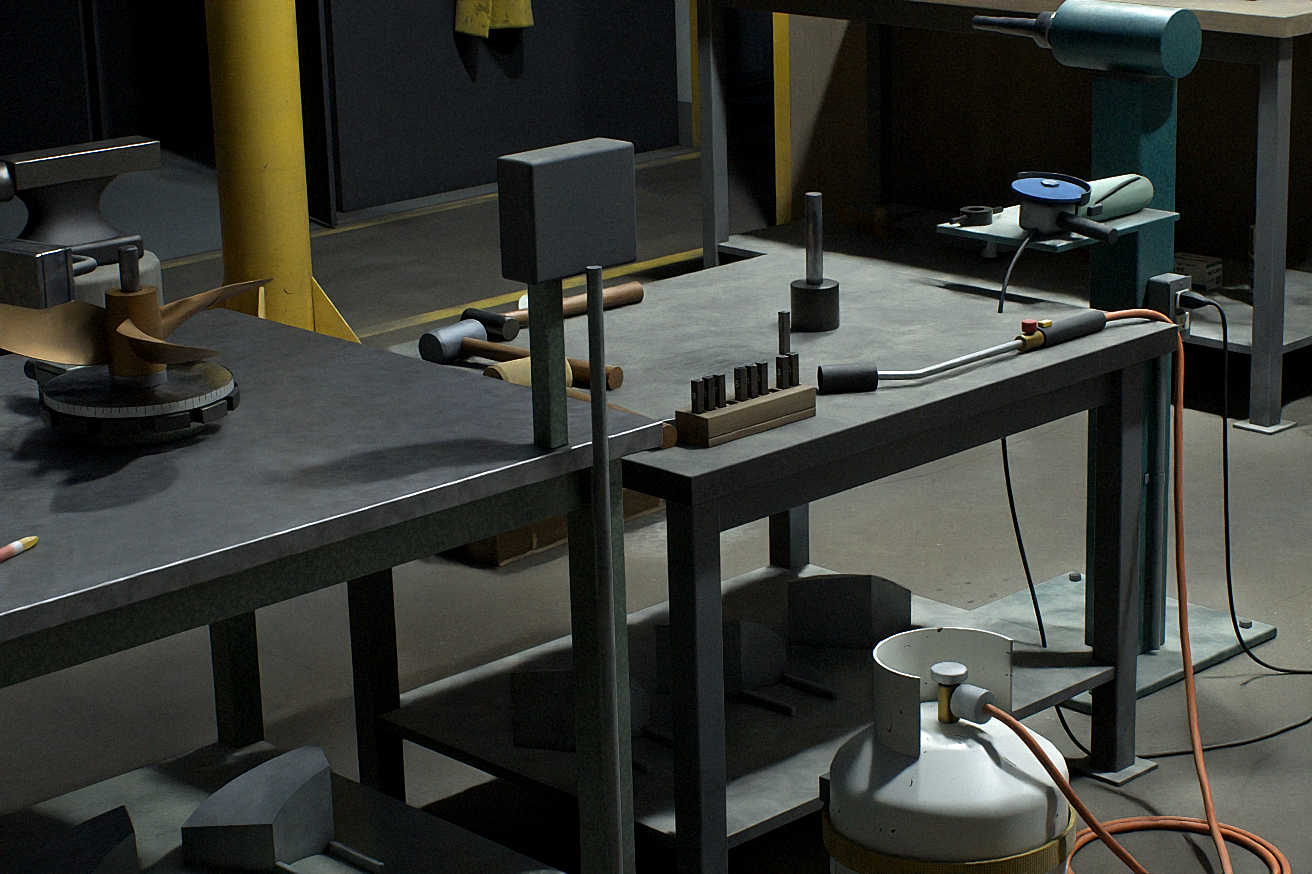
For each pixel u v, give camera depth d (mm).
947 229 4328
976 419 3868
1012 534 5369
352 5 8427
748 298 4300
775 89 7860
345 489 3059
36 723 4569
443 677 4721
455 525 3163
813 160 7811
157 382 3279
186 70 9982
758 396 3605
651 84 9354
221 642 3941
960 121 7389
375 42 8513
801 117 7809
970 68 7325
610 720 3277
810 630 4298
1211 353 6635
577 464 3201
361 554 3074
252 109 6152
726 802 3742
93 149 5485
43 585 2775
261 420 3339
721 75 7021
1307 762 4263
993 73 7272
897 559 5246
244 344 3701
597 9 9123
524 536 5304
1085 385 4030
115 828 3444
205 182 9102
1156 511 4596
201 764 3919
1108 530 4136
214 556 2864
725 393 3561
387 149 8622
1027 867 3432
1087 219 4194
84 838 3454
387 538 3096
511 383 3469
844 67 7650
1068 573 5080
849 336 4054
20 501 3050
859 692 4113
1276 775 4219
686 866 3628
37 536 2928
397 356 3616
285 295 6282
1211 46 5911
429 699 4135
